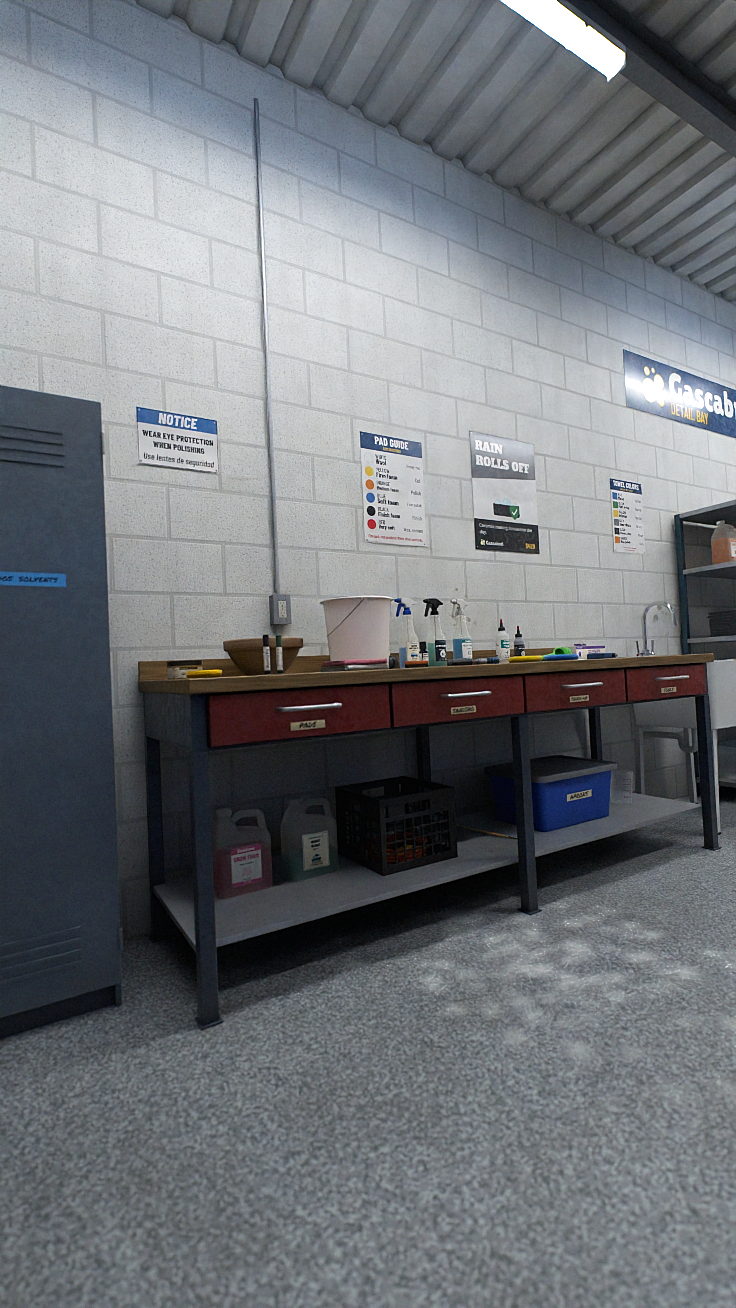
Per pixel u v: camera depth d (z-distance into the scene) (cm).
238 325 242.1
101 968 163.0
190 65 237.1
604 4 234.1
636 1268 88.5
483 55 252.6
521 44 248.9
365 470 269.4
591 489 348.8
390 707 188.8
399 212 286.7
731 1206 97.7
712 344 423.3
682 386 401.0
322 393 260.4
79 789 162.3
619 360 368.1
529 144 297.6
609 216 350.4
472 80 266.8
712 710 298.1
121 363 218.3
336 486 261.8
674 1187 101.7
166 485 224.4
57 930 158.1
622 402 367.7
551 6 215.0
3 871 152.6
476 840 242.8
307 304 258.8
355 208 273.9
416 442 284.8
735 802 359.7
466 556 297.8
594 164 312.0
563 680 227.4
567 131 290.9
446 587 290.4
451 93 268.7
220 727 159.3
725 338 432.6
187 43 236.9
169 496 224.8
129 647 215.0
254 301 246.2
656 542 378.5
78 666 163.7
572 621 335.1
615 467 361.1
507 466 314.6
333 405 263.0
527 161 307.2
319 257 262.9
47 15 211.2
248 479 241.1
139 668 212.8
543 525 326.9
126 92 223.8
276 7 230.7
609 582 353.1
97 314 214.9
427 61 254.0
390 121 284.9
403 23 241.8
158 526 222.2
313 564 254.2
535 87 267.9
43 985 155.8
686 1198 99.5
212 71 241.7
